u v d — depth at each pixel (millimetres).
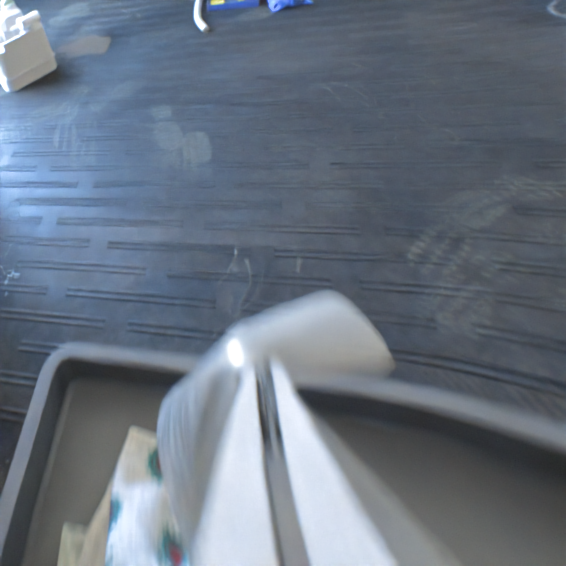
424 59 1982
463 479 389
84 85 2463
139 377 472
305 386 407
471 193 1470
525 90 1735
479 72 1852
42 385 461
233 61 2301
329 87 1992
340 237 1460
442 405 380
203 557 97
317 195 1597
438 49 2009
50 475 443
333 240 1458
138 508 383
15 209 1890
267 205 1615
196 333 1342
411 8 2278
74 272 1595
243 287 1413
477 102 1740
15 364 1401
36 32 2502
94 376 496
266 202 1625
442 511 380
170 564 362
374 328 1241
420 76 1911
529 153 1538
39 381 465
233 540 99
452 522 377
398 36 2140
